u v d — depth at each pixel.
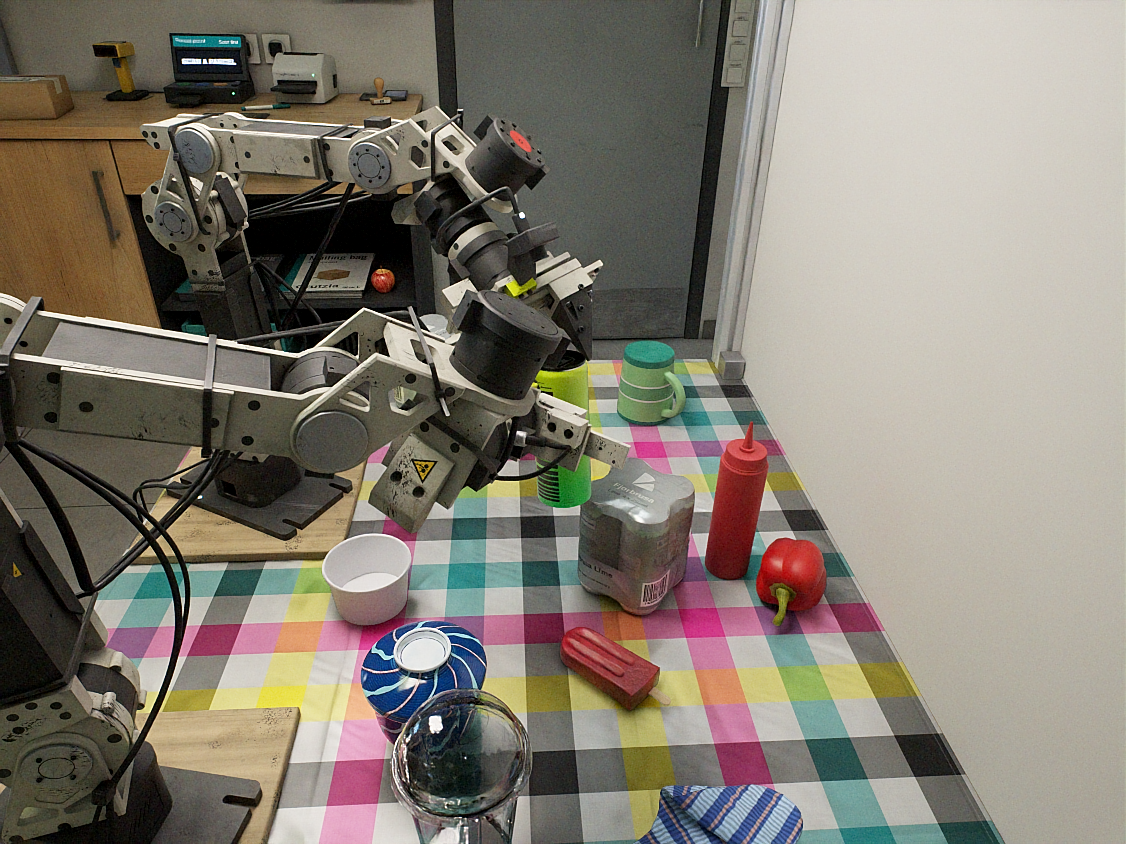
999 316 0.655
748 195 1.239
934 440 0.758
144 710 0.754
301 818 0.664
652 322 3.113
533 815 0.671
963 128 0.702
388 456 0.522
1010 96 0.636
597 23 2.536
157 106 2.288
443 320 1.225
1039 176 0.603
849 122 0.933
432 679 0.664
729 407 1.282
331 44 2.493
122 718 0.544
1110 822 0.542
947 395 0.734
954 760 0.727
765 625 0.867
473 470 0.511
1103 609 0.545
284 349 2.462
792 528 1.015
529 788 0.693
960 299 0.711
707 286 3.057
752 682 0.799
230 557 0.932
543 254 0.713
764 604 0.895
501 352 0.488
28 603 0.481
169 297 2.395
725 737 0.742
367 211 2.768
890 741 0.743
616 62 2.602
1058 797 0.594
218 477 0.990
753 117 1.177
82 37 2.417
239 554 0.930
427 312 2.584
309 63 2.342
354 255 2.658
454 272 0.759
